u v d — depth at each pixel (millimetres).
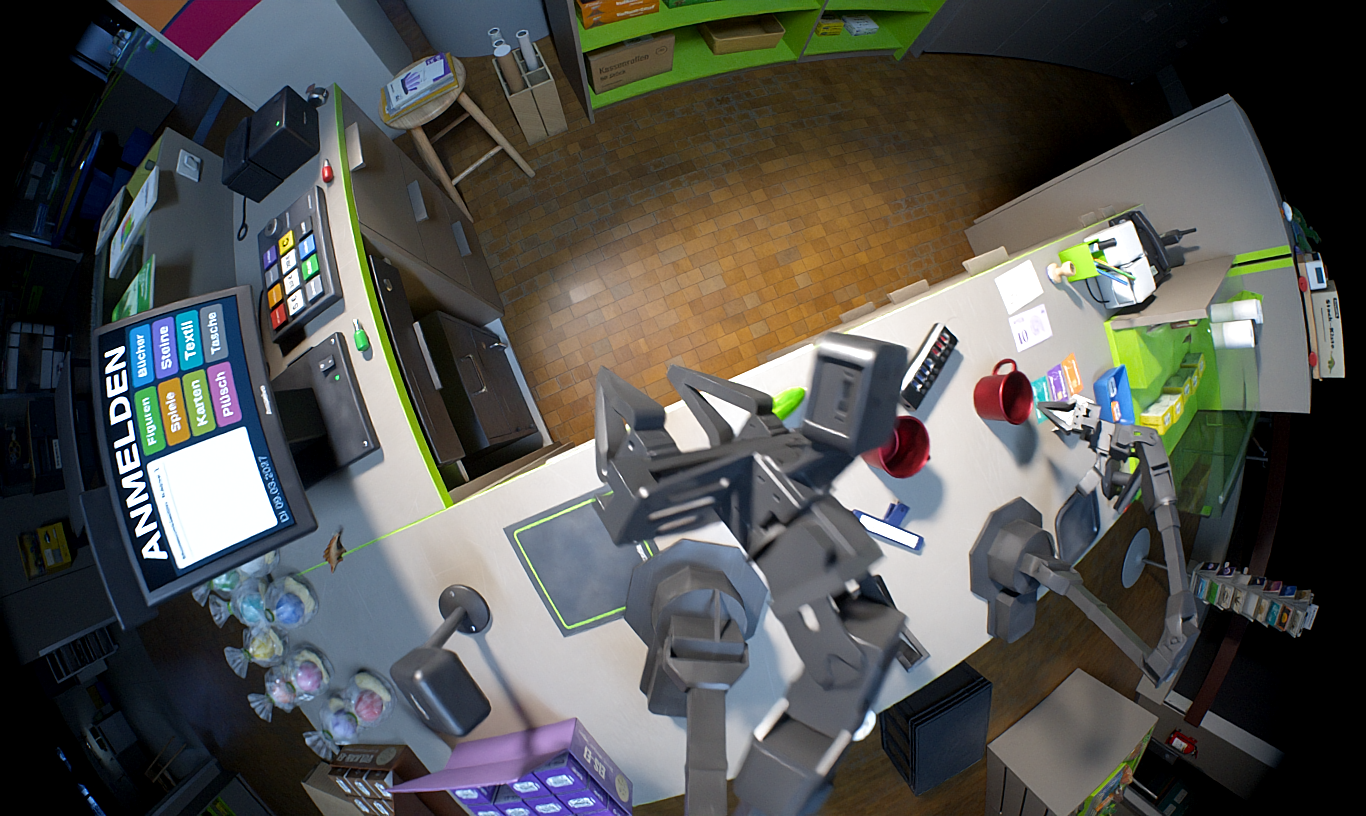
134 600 178
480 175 1508
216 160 473
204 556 283
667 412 616
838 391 163
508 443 1373
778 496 198
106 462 187
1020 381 584
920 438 574
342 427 566
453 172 1500
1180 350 674
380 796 492
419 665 324
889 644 160
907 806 1742
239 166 433
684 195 1557
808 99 1571
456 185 1503
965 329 640
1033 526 597
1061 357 656
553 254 1538
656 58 1324
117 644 1290
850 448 159
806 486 195
